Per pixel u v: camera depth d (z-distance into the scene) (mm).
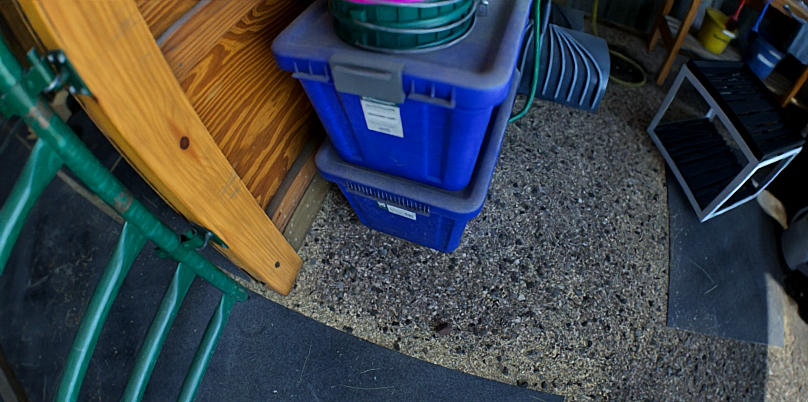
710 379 865
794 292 964
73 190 1412
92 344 444
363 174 901
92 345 444
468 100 549
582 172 1356
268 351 1023
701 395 844
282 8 815
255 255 896
